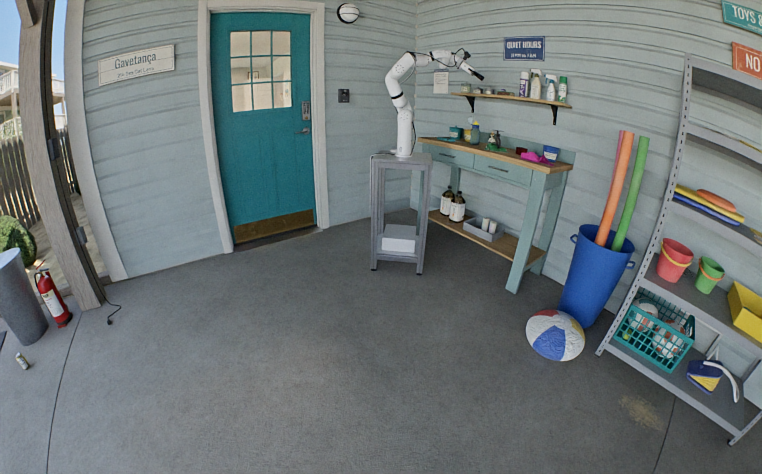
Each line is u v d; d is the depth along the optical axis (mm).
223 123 1935
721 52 459
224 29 1614
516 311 1635
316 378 1227
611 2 923
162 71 1441
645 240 1237
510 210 2143
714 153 724
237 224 2321
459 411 1053
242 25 1672
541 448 822
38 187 969
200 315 1560
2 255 815
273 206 2451
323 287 1892
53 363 917
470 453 865
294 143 2333
